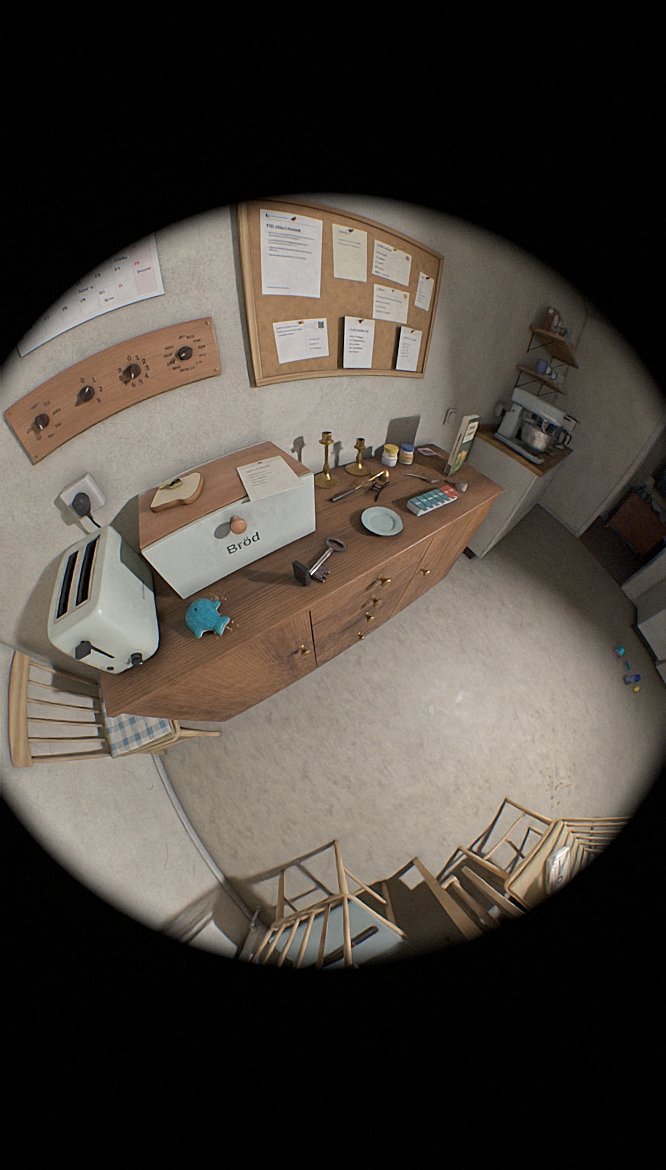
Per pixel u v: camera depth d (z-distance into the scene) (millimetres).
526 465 925
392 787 853
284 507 465
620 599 1407
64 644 230
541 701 1011
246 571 518
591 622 1289
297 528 536
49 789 237
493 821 658
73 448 275
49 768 286
